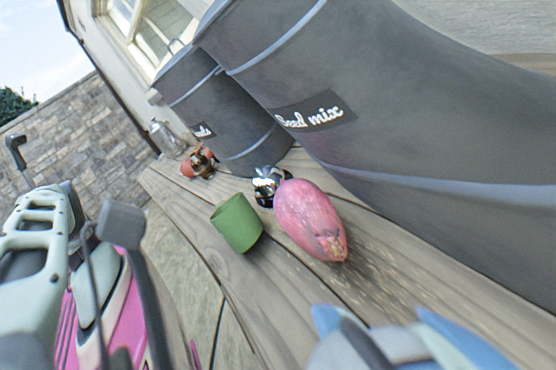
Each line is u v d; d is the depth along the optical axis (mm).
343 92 154
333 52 160
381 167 141
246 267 201
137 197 2154
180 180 577
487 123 117
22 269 103
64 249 115
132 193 2176
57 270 94
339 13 161
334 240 148
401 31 143
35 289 83
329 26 163
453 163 120
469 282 132
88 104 2777
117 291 421
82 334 397
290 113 200
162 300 515
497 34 223
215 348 647
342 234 152
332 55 160
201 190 443
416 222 140
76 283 430
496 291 128
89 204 2024
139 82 1773
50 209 209
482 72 126
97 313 63
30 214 166
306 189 182
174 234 1258
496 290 128
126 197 2138
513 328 122
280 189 202
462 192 119
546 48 213
